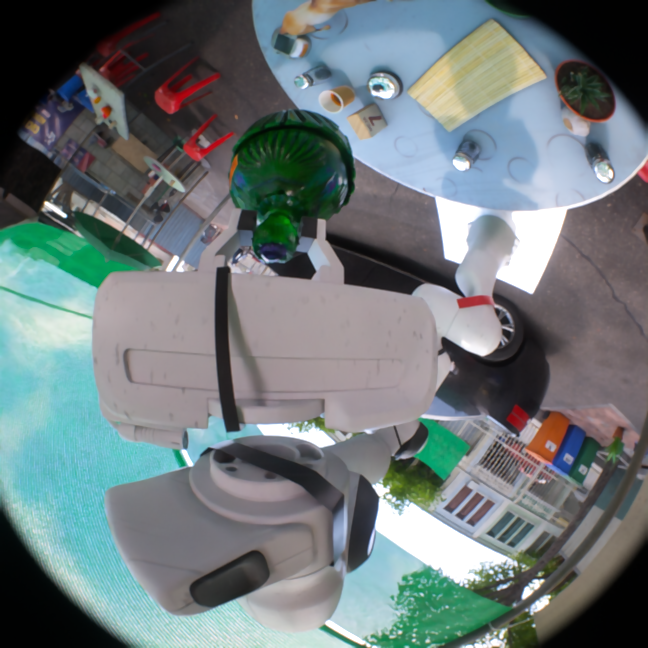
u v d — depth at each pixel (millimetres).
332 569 69
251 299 89
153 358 73
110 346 62
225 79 674
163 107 637
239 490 67
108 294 63
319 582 60
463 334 424
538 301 1192
